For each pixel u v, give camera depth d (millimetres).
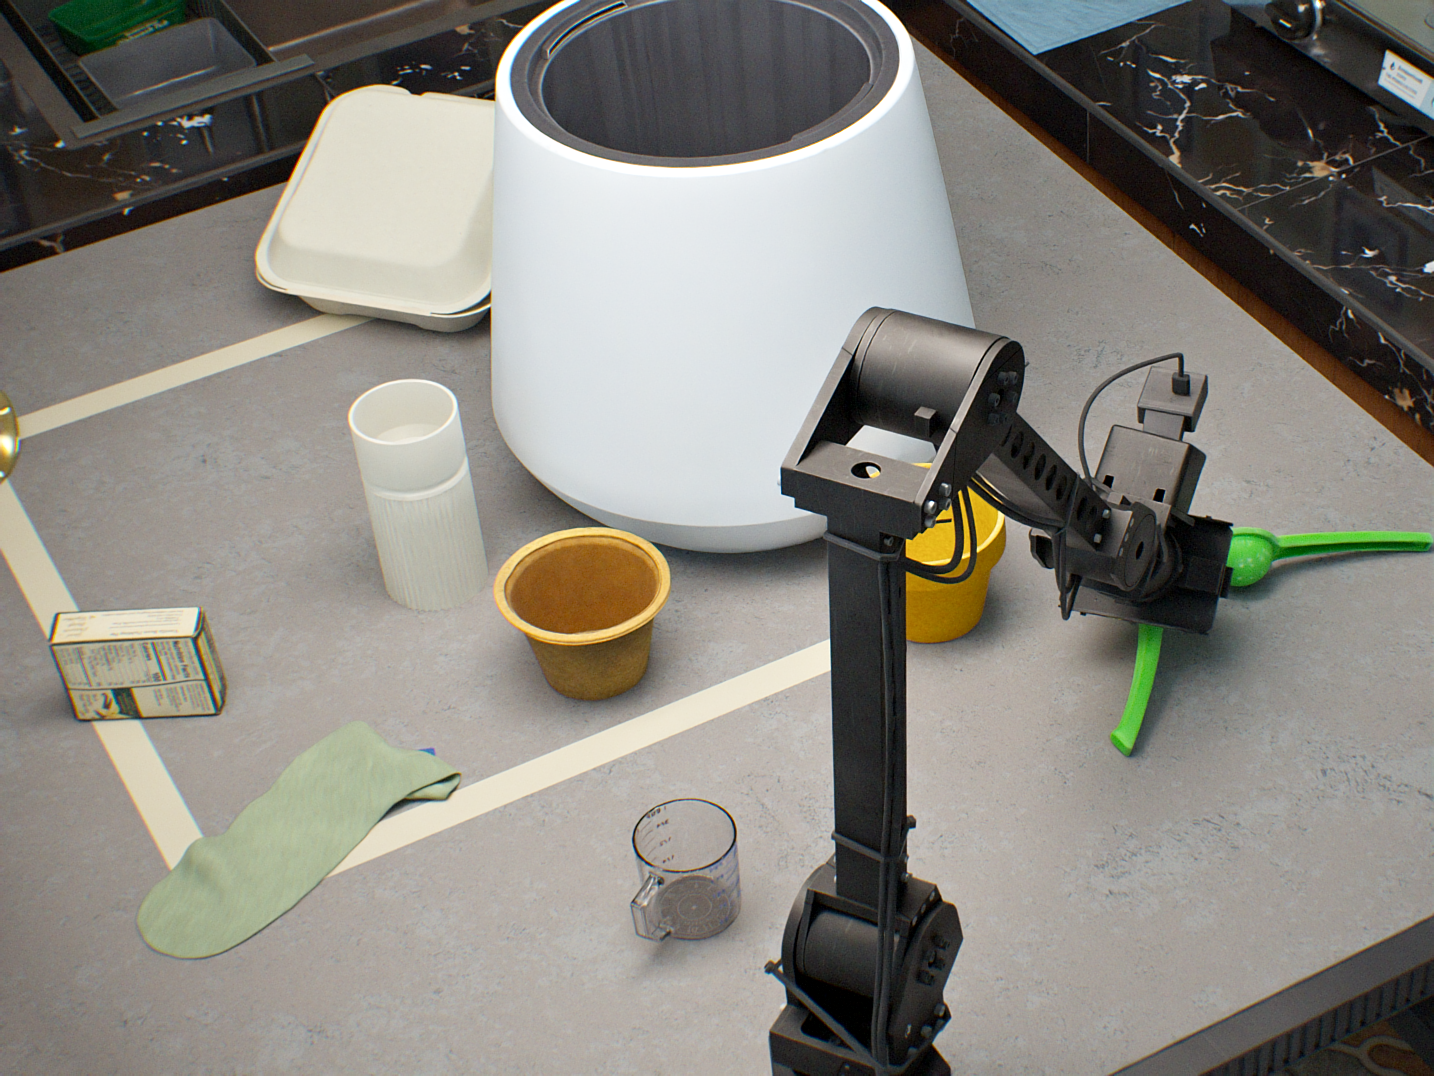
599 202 2039
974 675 2150
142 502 2342
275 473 2366
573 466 2187
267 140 2815
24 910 1993
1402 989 1928
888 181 2089
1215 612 2096
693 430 2126
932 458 2233
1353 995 1901
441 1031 1898
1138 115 2798
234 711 2145
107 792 2082
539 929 1966
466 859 2019
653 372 2103
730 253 2045
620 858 2016
